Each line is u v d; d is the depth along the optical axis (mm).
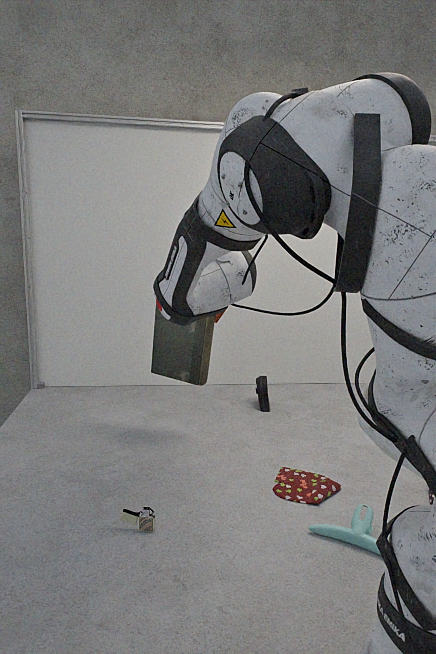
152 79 1549
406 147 369
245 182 386
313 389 1620
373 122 387
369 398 514
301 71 1600
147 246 1506
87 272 1501
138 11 1501
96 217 1468
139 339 1569
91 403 1430
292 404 1473
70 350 1548
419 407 467
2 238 1599
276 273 1578
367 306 413
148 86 1552
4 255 1612
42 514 876
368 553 797
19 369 1703
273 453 1145
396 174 352
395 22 1602
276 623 649
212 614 661
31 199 1433
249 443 1195
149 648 605
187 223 617
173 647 607
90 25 1493
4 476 1004
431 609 471
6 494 937
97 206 1461
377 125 384
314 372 1674
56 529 835
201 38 1540
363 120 389
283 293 1596
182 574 736
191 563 760
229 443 1191
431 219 350
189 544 806
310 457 1130
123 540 811
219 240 605
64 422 1287
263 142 378
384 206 358
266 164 377
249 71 1580
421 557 469
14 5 1456
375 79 433
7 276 1628
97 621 643
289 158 375
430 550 459
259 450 1158
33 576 722
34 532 825
